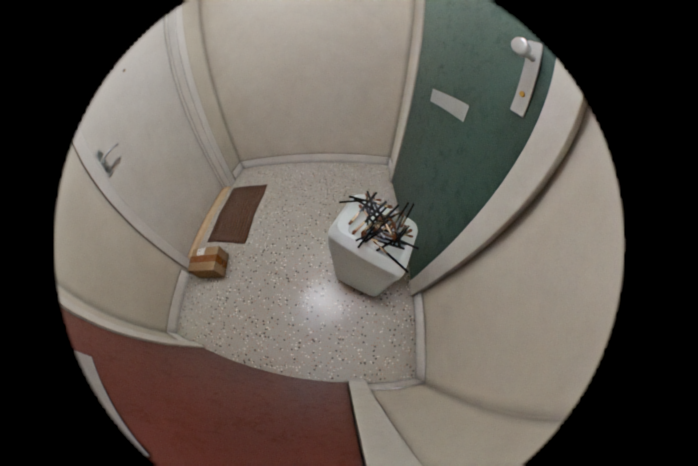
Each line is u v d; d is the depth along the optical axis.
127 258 0.358
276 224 1.115
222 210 1.196
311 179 1.362
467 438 0.090
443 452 0.082
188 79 0.389
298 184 1.331
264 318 0.794
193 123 0.720
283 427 0.202
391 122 1.095
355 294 0.873
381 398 0.444
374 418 0.260
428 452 0.100
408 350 0.705
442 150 0.529
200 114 0.691
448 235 0.542
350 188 1.297
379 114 1.047
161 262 0.632
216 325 0.743
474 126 0.308
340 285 0.899
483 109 0.240
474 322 0.360
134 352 0.142
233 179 1.377
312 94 0.920
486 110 0.231
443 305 0.560
